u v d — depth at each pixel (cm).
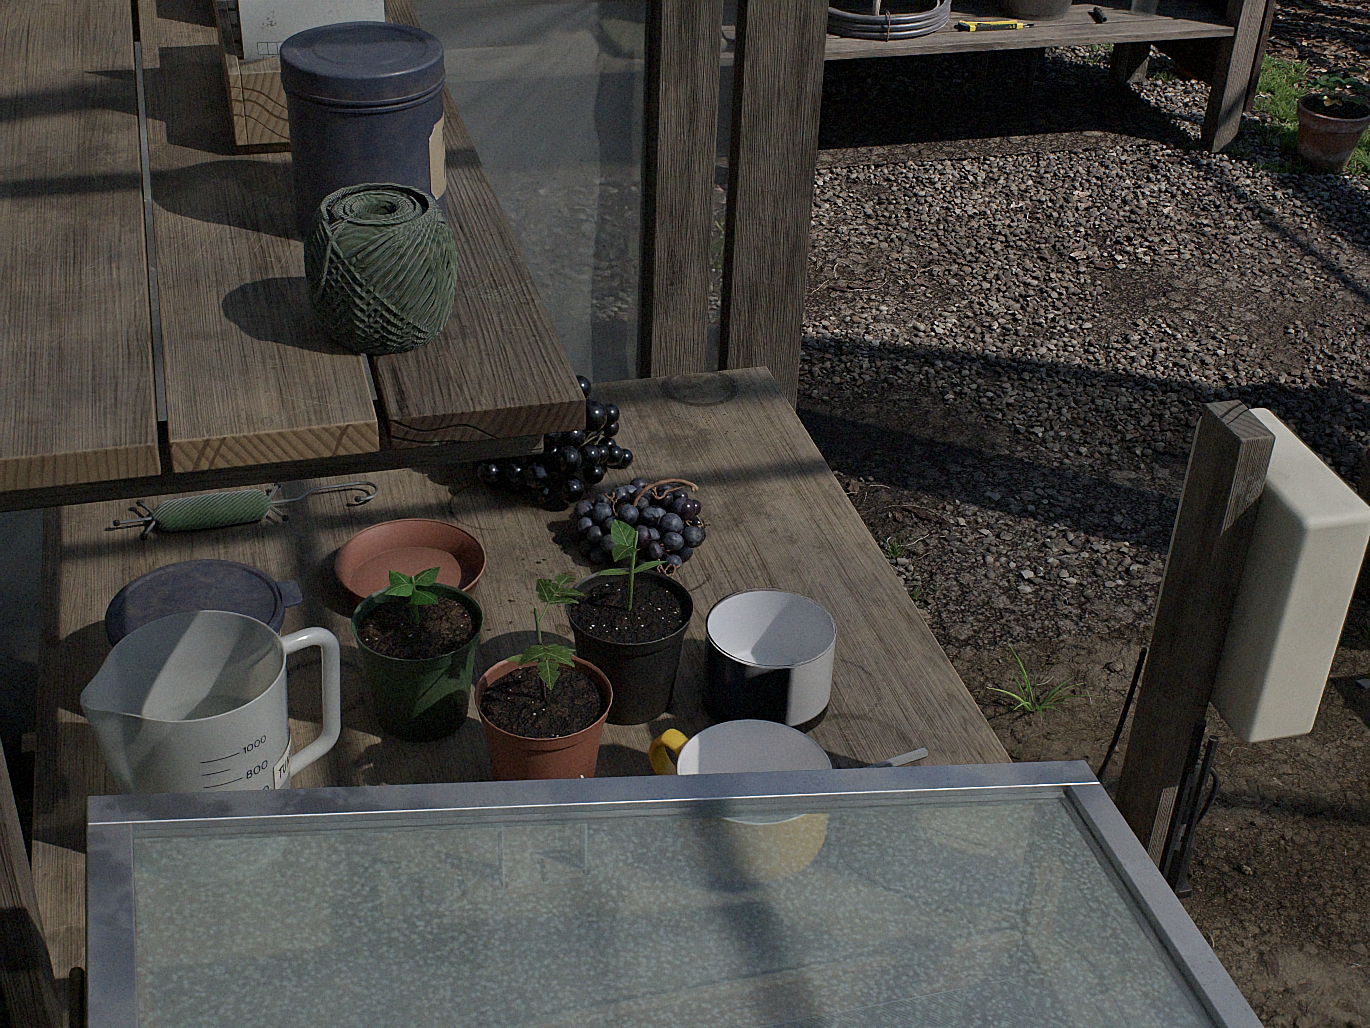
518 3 200.3
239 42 111.9
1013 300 360.2
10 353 89.0
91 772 126.1
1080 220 391.3
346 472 89.6
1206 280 370.3
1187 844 107.8
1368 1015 210.6
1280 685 100.7
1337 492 96.8
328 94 94.6
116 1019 74.6
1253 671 100.7
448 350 90.9
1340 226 394.8
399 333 89.1
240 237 100.7
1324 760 248.3
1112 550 287.7
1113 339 348.2
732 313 229.5
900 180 407.0
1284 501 96.1
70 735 129.2
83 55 123.2
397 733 129.8
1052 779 100.3
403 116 96.2
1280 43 492.8
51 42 125.1
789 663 137.7
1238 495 97.1
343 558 145.4
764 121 216.0
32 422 83.7
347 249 87.0
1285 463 99.0
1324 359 344.1
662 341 218.7
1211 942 219.5
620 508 147.4
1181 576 102.7
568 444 155.4
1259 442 95.4
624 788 92.9
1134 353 341.5
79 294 94.4
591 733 119.9
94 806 84.7
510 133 418.7
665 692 132.1
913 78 460.0
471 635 128.1
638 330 224.1
